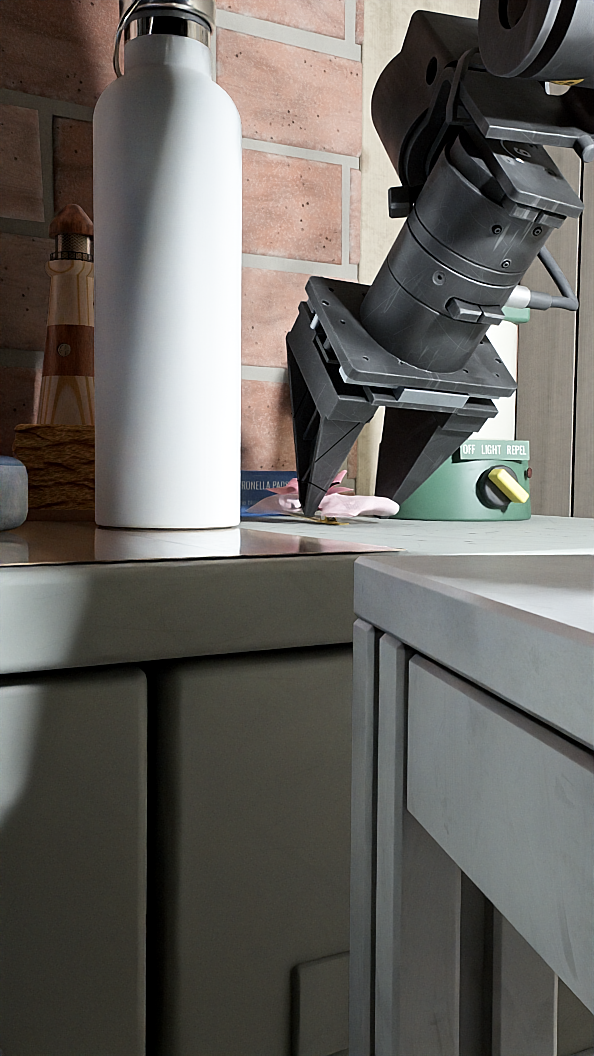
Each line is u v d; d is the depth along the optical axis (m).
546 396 0.851
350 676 0.354
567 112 0.436
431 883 0.220
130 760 0.315
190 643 0.310
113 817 0.313
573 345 0.822
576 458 0.821
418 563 0.233
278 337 0.767
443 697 0.193
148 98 0.451
